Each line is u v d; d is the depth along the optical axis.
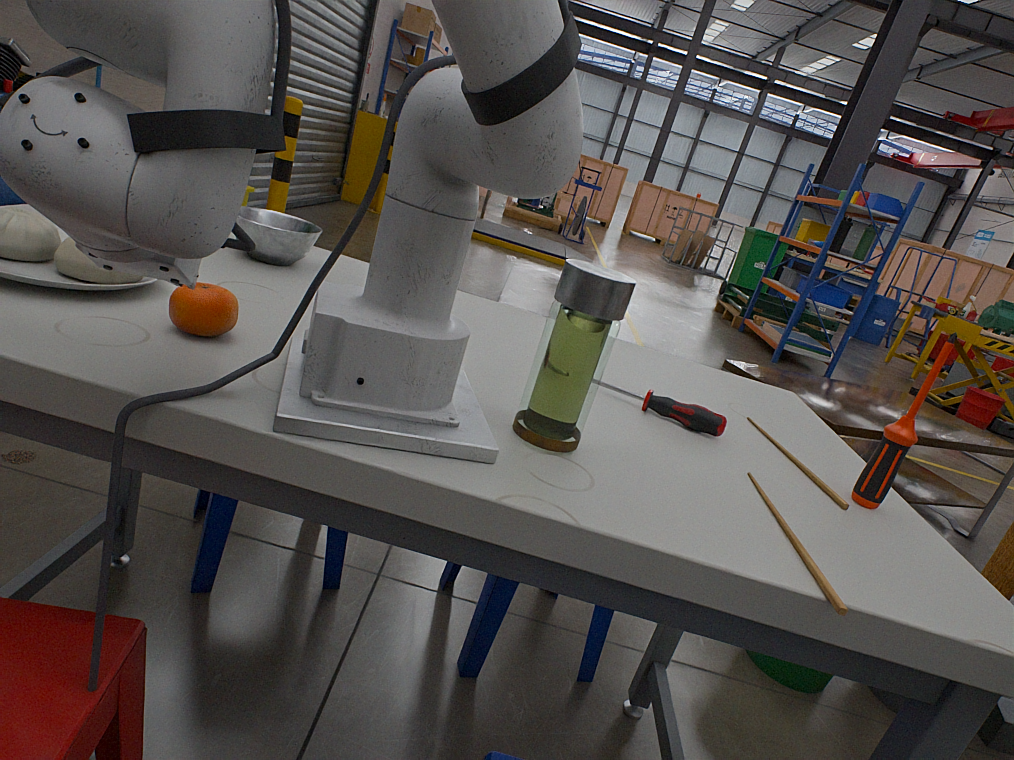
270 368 0.634
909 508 0.791
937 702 0.595
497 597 1.301
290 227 1.043
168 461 0.571
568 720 1.322
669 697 1.245
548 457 0.628
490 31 0.384
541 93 0.419
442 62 0.536
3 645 0.614
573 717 1.333
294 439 0.522
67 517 1.446
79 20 0.344
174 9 0.338
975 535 2.960
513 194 0.490
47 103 0.354
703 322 6.384
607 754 1.272
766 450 0.839
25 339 0.547
